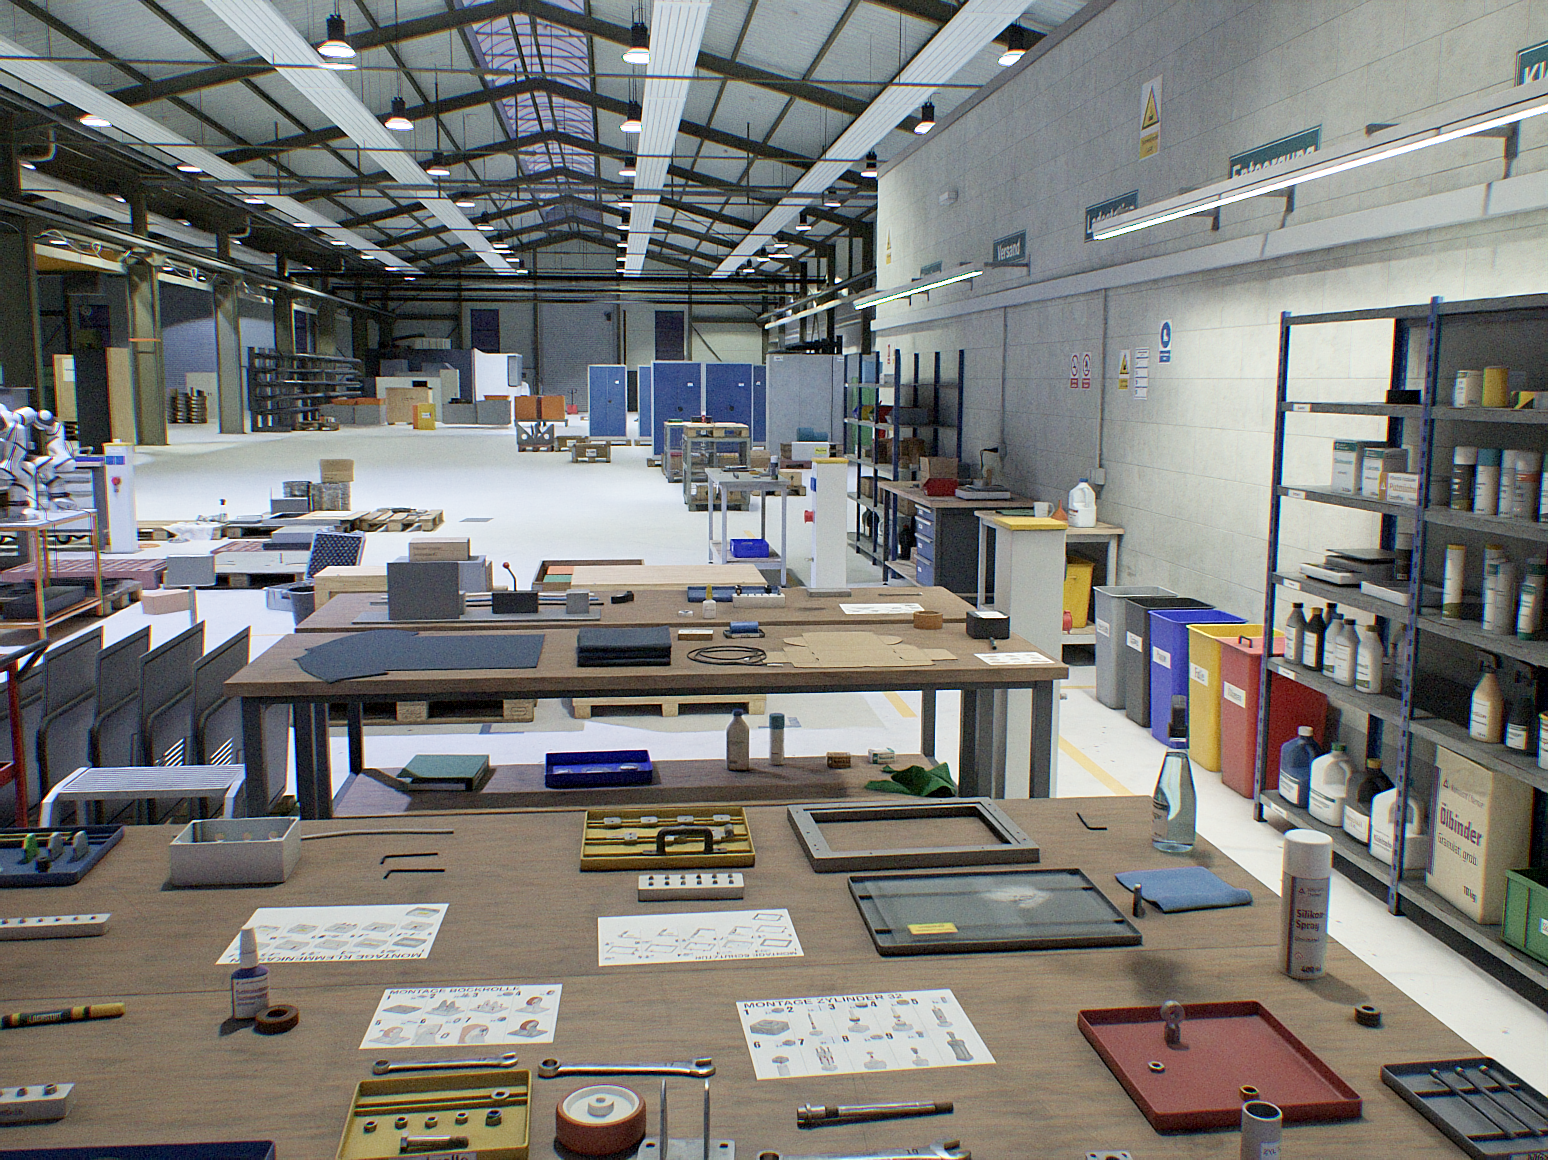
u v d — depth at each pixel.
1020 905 2.176
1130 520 8.163
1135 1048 1.735
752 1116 1.578
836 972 1.963
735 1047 1.741
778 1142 1.524
